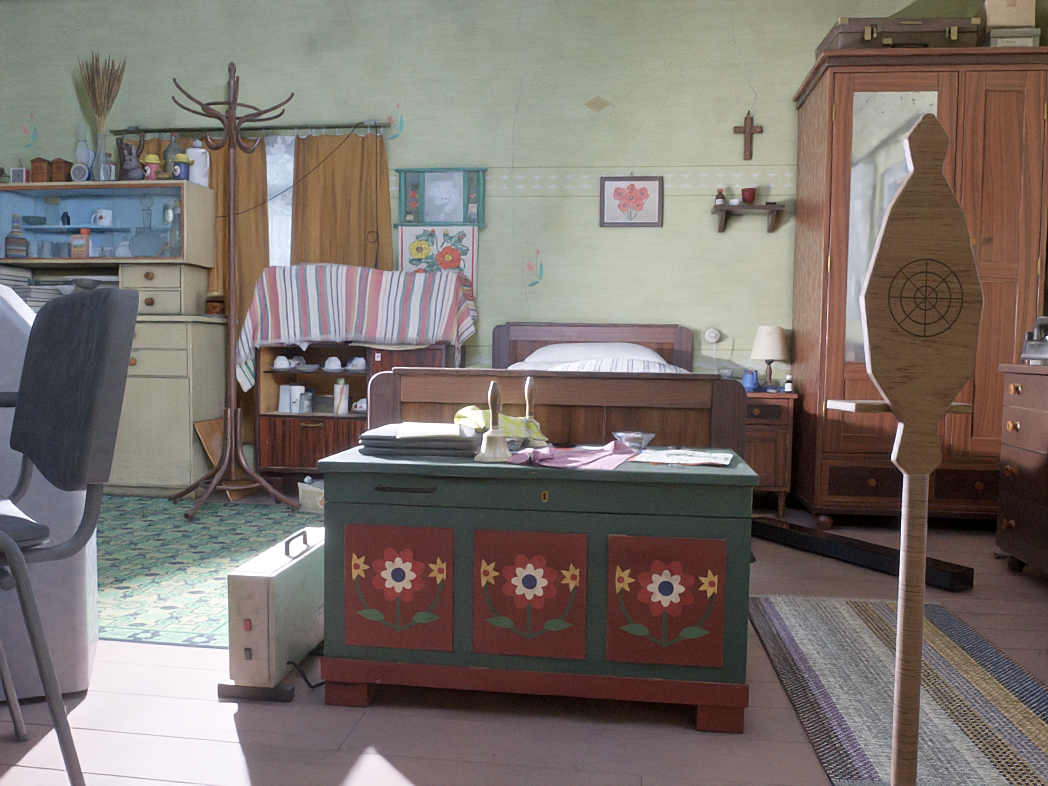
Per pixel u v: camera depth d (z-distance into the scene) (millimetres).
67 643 1676
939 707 1705
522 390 2130
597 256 4083
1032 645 2091
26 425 1420
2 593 1624
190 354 3837
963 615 2333
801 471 3674
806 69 3910
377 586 1658
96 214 4197
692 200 4011
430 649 1653
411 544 1645
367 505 1656
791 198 3953
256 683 1700
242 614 1668
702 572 1576
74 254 4094
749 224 3984
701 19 3956
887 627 2206
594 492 1597
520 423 1906
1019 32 3296
